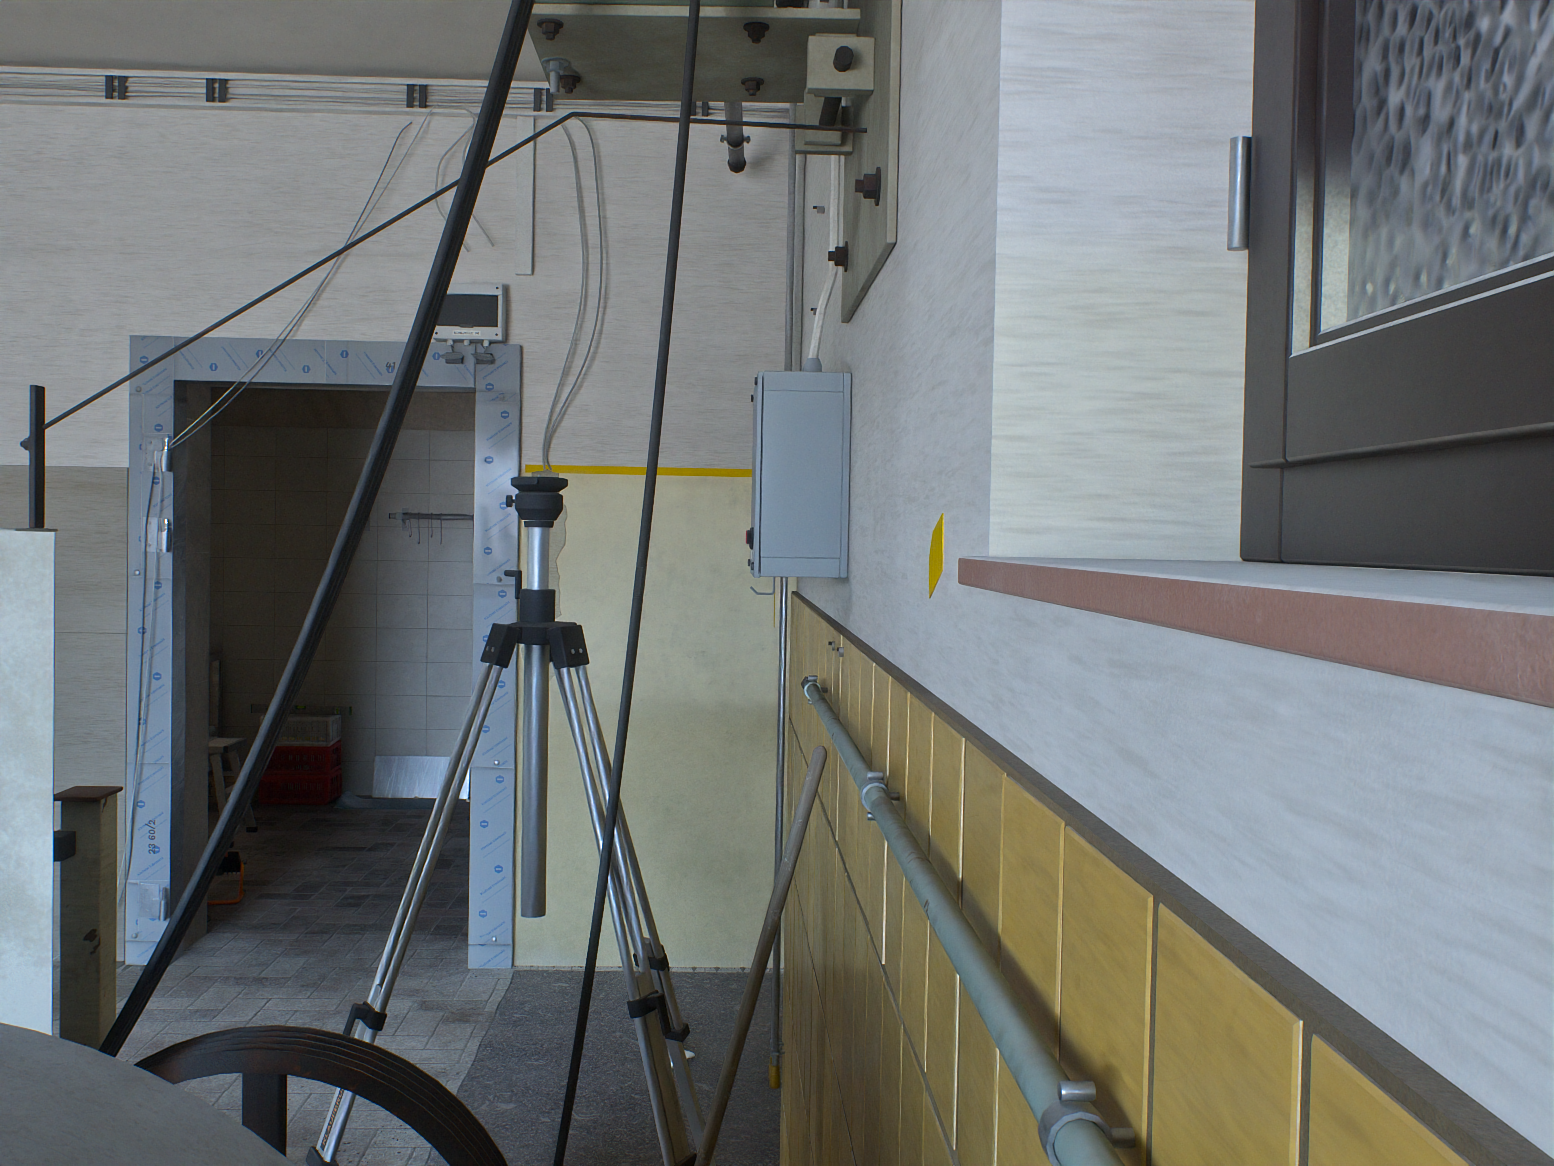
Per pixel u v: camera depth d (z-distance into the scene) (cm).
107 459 540.2
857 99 196.0
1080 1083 58.9
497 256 542.7
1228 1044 48.1
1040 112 99.7
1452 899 36.5
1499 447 67.3
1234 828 51.9
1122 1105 60.6
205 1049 157.5
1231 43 100.0
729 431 547.4
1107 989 63.1
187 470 556.1
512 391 539.4
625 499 546.7
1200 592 50.5
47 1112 77.5
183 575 548.9
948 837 106.6
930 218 132.4
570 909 550.5
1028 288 100.0
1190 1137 51.8
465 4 462.8
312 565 889.4
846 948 186.7
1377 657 36.8
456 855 734.4
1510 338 63.1
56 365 538.6
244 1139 84.9
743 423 547.5
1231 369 100.6
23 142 535.9
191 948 564.6
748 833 551.8
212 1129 84.0
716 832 551.4
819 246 289.7
